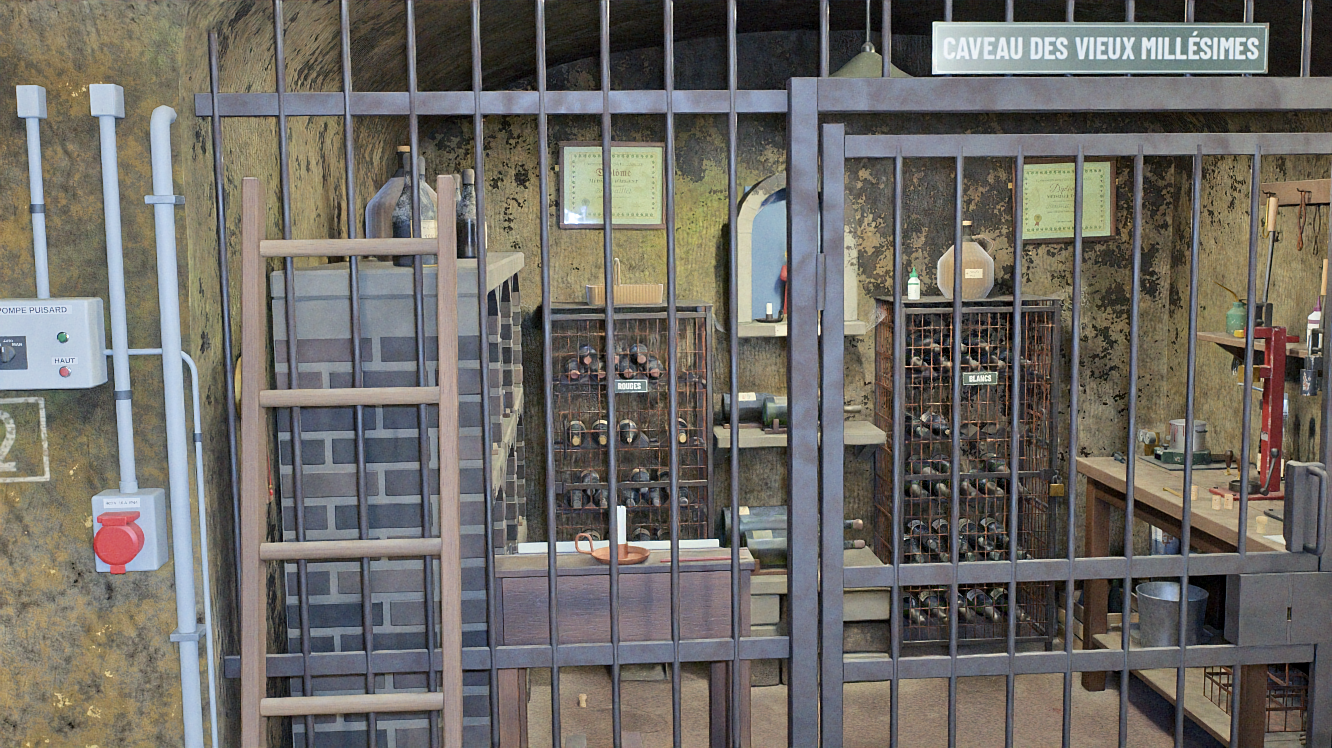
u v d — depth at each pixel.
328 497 2.738
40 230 2.122
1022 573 2.386
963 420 5.446
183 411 2.167
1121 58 2.277
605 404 5.326
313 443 2.720
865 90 2.252
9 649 2.223
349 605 2.763
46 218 2.151
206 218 2.270
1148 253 5.433
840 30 5.209
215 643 2.281
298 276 2.669
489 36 4.066
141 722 2.252
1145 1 4.086
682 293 5.299
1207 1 3.935
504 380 4.066
